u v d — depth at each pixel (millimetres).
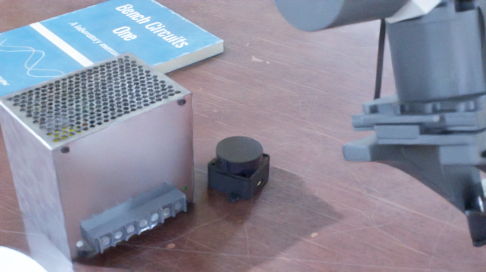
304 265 523
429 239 542
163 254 533
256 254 532
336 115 671
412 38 422
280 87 709
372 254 531
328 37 787
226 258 529
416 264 523
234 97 696
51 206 508
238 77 725
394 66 442
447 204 573
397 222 557
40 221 544
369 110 441
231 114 674
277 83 715
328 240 543
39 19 827
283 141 640
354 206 572
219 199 580
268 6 846
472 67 417
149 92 510
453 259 526
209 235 548
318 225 556
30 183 524
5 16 834
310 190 588
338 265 523
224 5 850
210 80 721
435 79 420
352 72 729
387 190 587
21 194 553
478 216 478
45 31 776
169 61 727
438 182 475
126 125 489
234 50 767
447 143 396
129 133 494
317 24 387
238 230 552
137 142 504
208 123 663
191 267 523
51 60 728
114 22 790
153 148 516
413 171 470
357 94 698
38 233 552
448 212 565
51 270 522
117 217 531
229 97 696
